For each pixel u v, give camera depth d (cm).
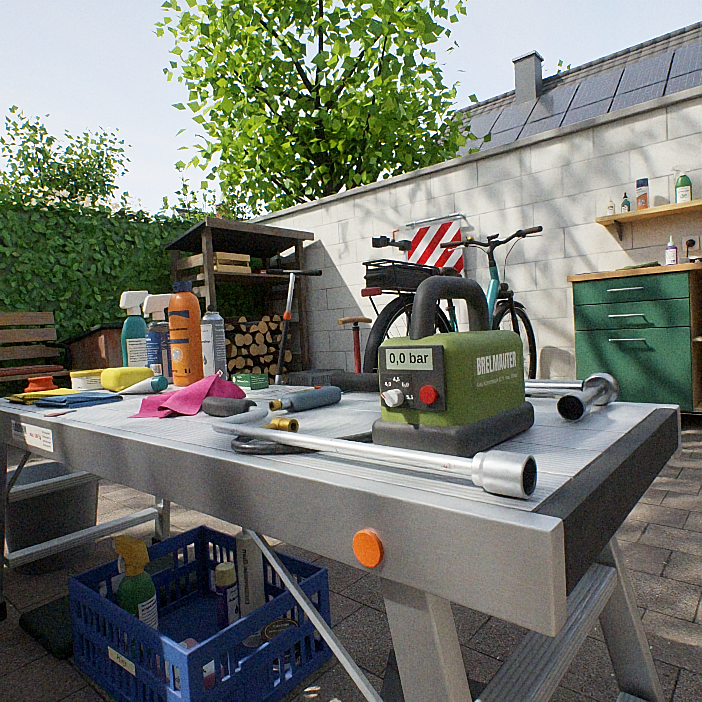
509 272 359.5
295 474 40.8
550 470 37.9
